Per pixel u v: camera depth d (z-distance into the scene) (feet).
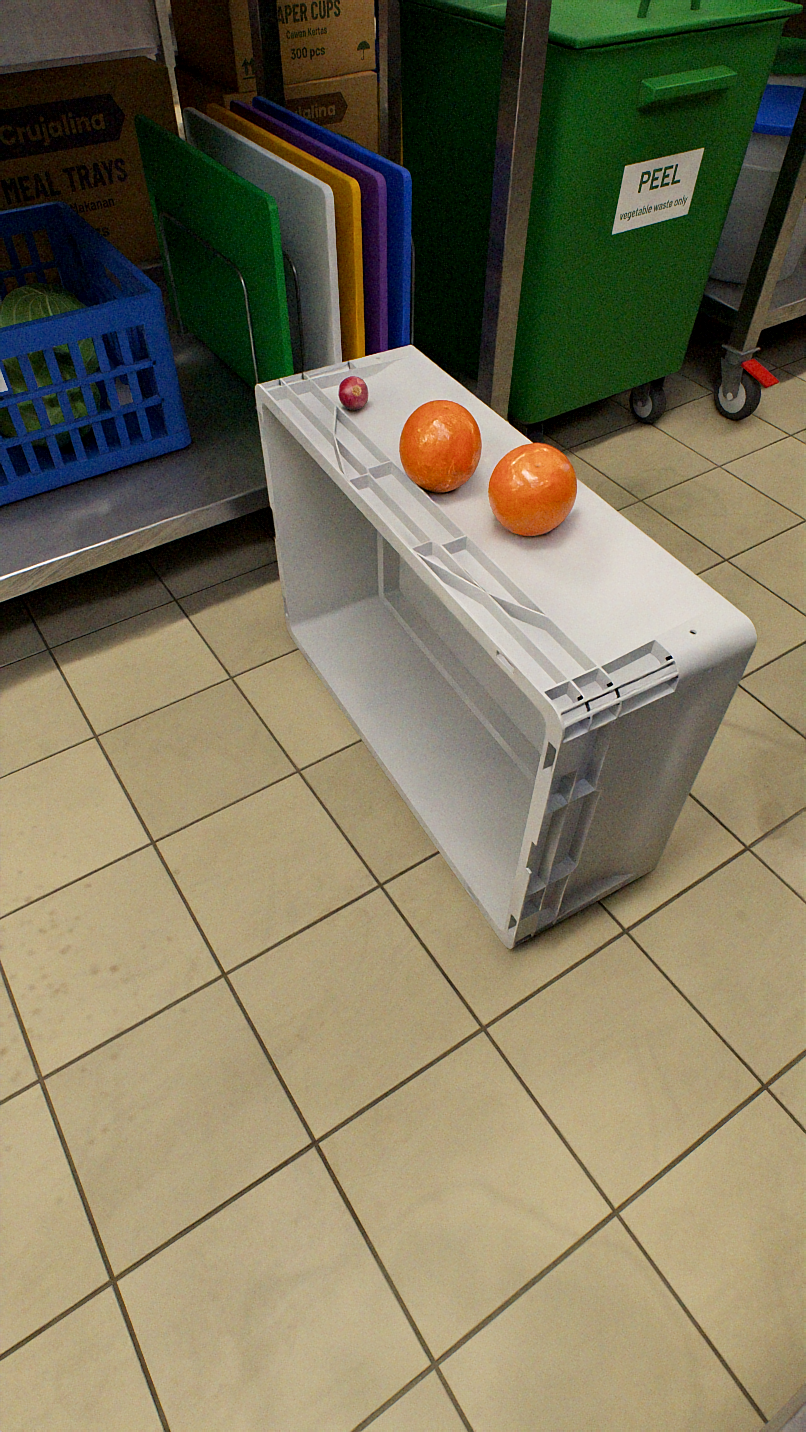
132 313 3.433
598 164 3.806
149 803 3.446
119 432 3.746
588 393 4.798
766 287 4.865
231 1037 2.820
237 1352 2.264
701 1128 2.640
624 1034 2.833
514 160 3.441
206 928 3.081
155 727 3.715
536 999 2.912
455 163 4.268
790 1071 2.757
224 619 4.181
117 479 3.830
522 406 4.665
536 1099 2.701
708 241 4.527
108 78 4.749
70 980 2.947
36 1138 2.611
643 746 2.496
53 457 3.652
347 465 2.851
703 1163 2.575
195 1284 2.364
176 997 2.909
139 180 5.163
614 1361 2.256
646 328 4.709
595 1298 2.348
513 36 3.174
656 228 4.257
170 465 3.908
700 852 3.306
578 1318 2.317
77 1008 2.882
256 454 3.973
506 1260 2.406
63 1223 2.460
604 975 2.970
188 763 3.584
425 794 3.411
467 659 3.817
